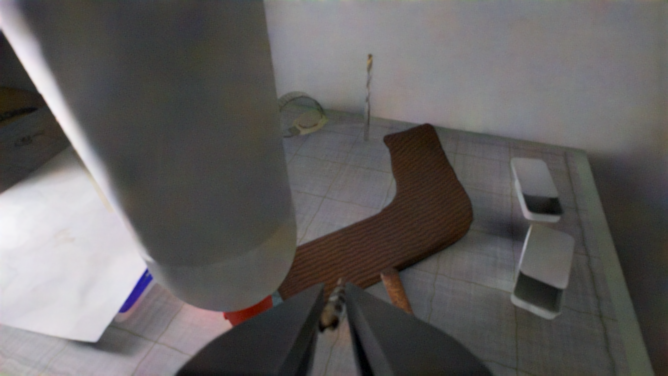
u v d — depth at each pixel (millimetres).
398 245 292
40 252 296
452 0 354
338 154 397
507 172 370
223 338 83
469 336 238
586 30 335
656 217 432
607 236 305
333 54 431
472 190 350
